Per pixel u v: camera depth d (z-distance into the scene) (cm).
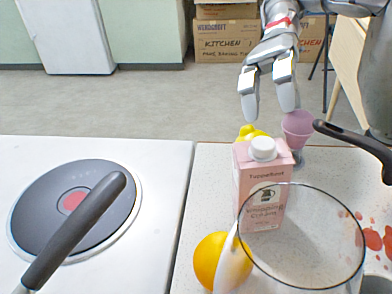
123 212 42.5
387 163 34.6
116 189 31.0
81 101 238.2
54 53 254.8
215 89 238.9
